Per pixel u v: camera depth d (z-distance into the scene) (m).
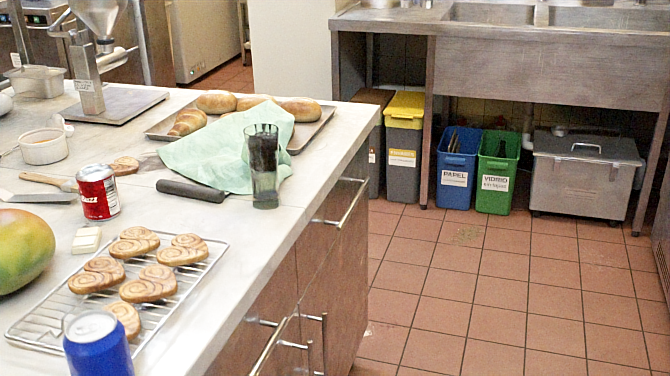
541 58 2.492
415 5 2.938
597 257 2.584
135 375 0.716
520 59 2.519
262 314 1.069
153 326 0.851
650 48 2.354
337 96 2.843
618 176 2.663
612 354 2.061
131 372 0.695
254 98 1.561
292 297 1.215
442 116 3.392
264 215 1.125
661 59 2.360
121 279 0.899
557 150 2.749
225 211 1.142
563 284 2.419
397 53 3.374
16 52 3.231
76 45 1.488
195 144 1.358
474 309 2.292
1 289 0.867
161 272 0.904
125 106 1.618
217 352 0.851
